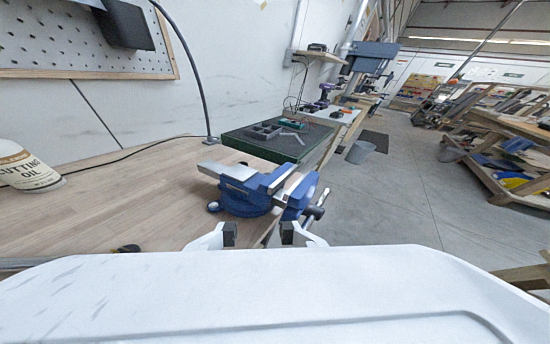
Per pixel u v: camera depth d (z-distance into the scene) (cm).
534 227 159.1
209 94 70.0
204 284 6.0
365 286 6.1
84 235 28.3
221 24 58.5
